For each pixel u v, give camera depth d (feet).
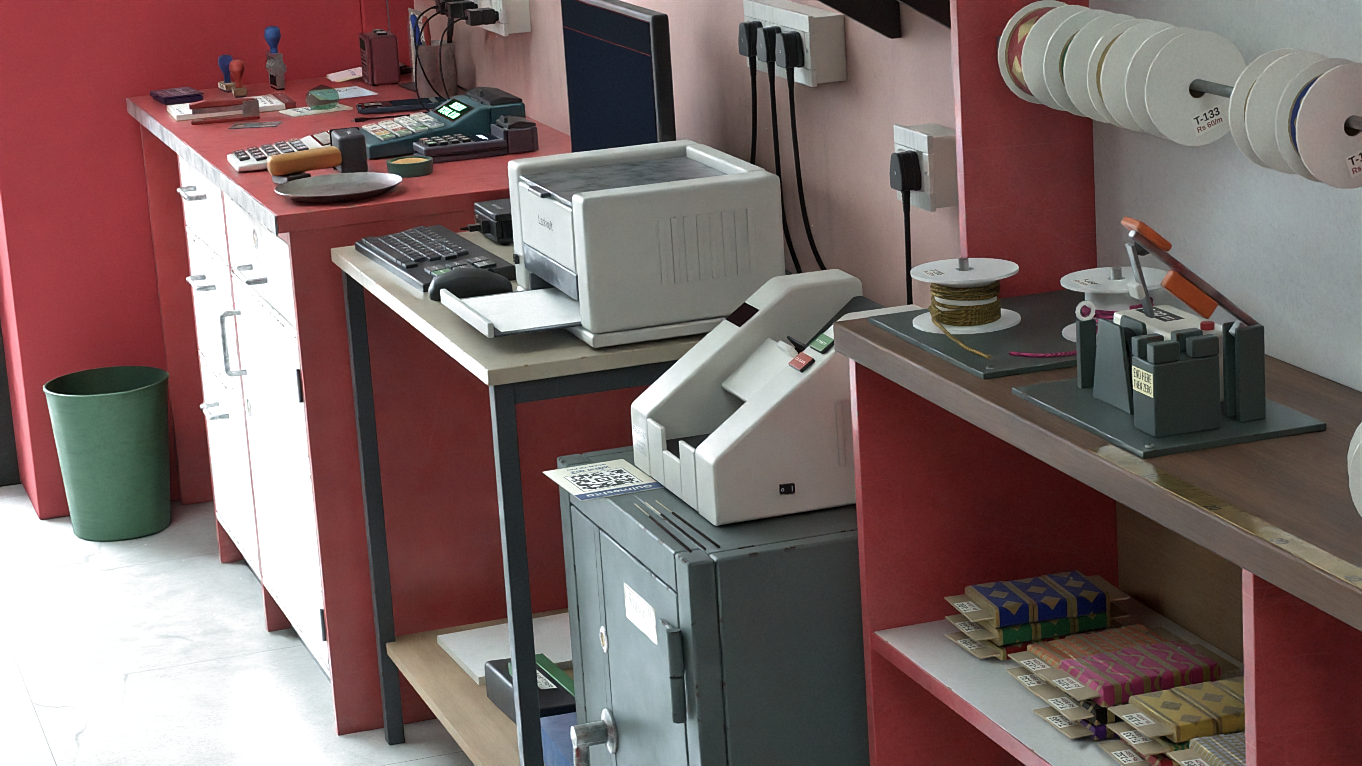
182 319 18.806
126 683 15.724
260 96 17.857
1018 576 10.011
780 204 11.757
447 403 14.570
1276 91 7.901
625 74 13.156
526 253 12.394
